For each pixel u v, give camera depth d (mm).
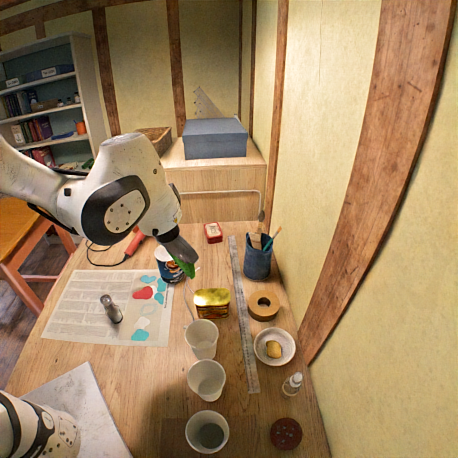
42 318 598
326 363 429
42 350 512
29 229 1248
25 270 1824
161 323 630
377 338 275
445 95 157
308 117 493
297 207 616
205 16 1406
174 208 404
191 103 1793
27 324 1371
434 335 180
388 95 226
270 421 418
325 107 406
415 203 215
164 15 1370
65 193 280
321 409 430
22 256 1163
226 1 1350
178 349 567
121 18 1336
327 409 401
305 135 522
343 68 322
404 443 184
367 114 273
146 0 1280
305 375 505
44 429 270
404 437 187
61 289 703
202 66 1628
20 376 437
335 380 383
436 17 135
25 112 1501
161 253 720
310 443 371
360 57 273
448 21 126
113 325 611
